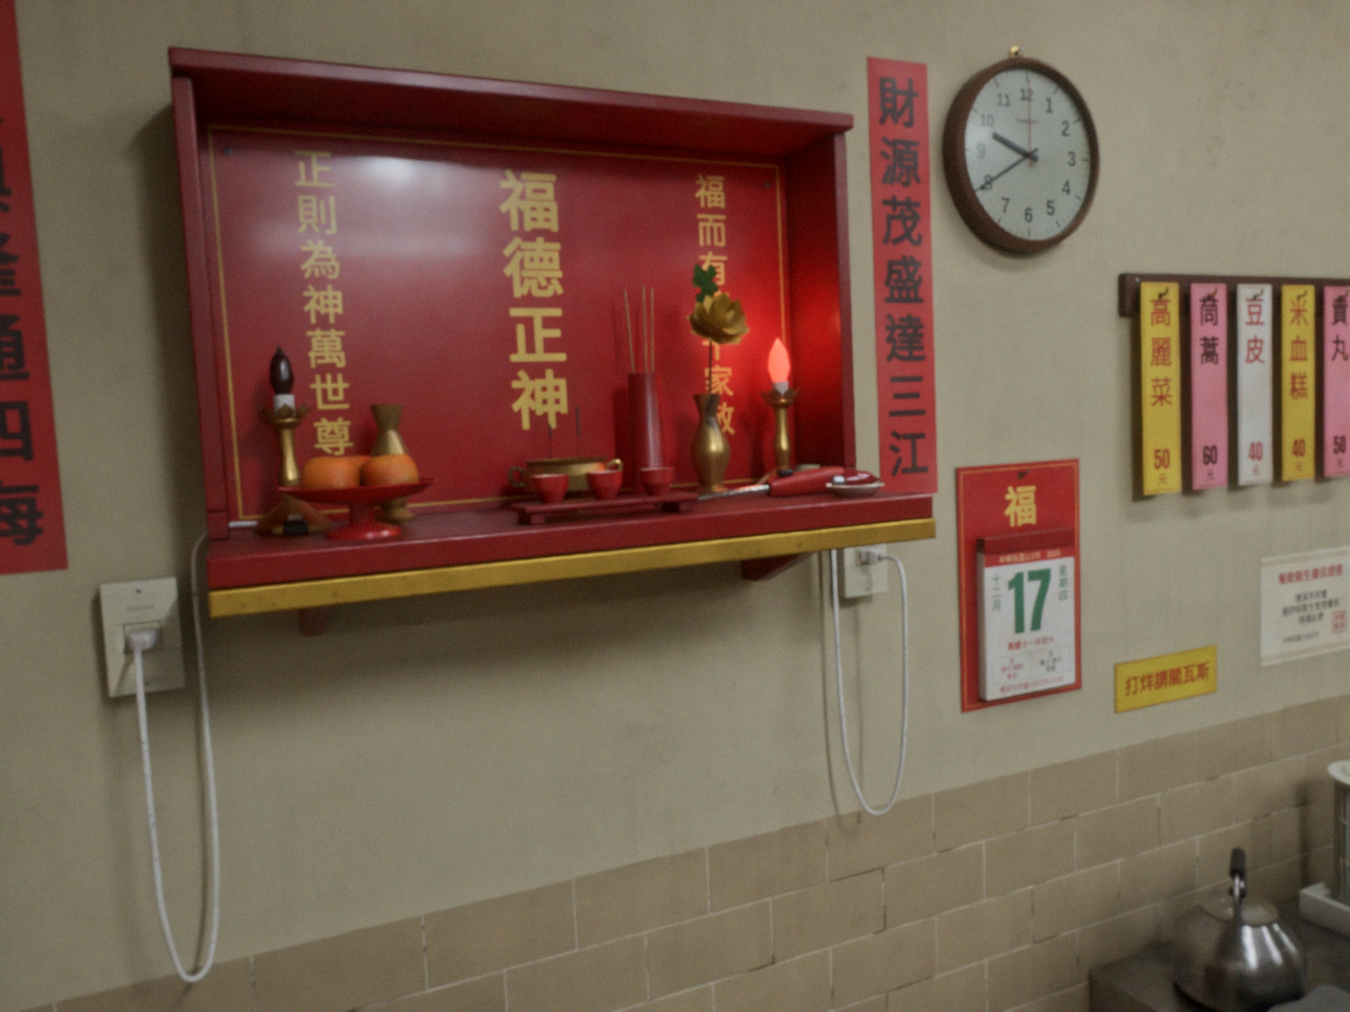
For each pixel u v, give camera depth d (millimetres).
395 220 1210
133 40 1098
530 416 1292
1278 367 1896
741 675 1452
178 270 1128
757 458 1432
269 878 1201
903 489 1552
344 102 1104
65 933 1116
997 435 1624
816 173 1353
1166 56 1735
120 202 1101
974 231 1581
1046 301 1652
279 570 908
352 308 1195
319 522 1096
